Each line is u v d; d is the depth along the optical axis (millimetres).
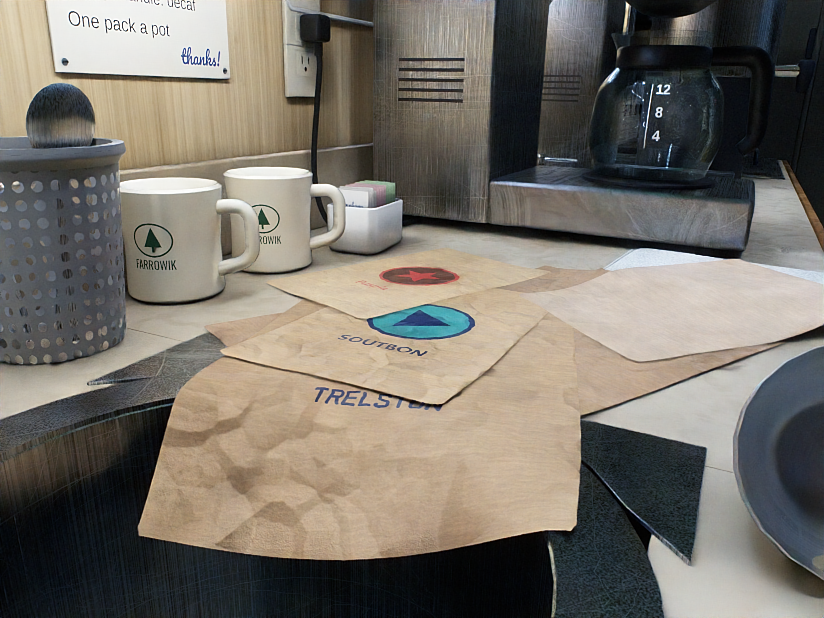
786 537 264
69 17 518
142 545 383
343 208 653
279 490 342
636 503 287
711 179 821
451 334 479
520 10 828
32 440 323
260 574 422
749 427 277
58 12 509
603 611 224
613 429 350
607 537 262
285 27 749
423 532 297
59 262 402
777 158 2039
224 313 524
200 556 405
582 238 832
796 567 253
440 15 794
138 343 458
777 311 519
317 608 431
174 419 364
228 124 698
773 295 541
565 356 445
